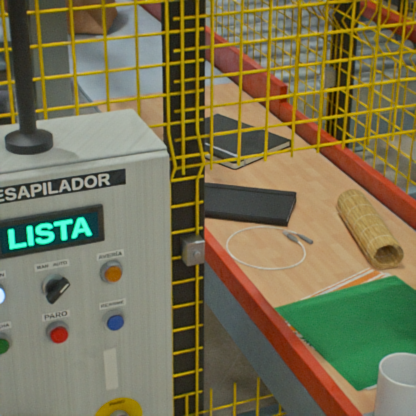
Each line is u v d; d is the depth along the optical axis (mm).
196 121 1565
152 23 3364
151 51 3092
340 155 2303
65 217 1194
